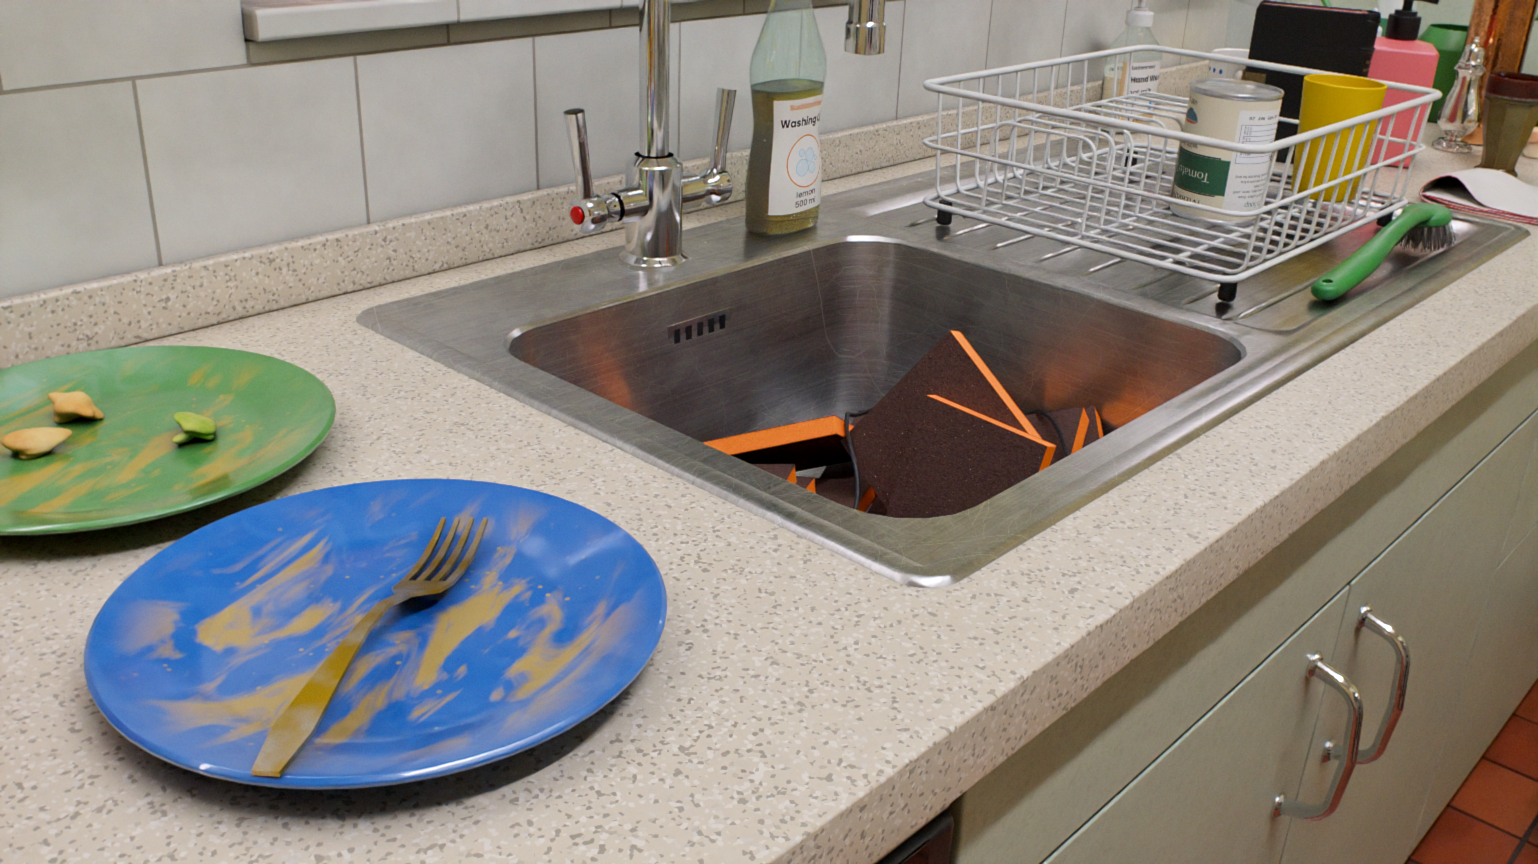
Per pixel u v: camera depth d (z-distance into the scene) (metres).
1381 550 1.012
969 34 1.422
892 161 1.379
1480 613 1.405
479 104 1.001
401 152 0.965
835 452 1.034
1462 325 0.998
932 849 0.591
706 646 0.572
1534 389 1.253
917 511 0.934
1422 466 1.026
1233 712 0.861
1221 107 1.108
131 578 0.563
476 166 1.016
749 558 0.641
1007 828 0.648
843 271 1.141
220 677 0.524
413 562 0.610
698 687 0.545
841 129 1.316
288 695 0.516
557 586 0.596
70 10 0.773
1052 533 0.676
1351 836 1.270
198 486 0.666
